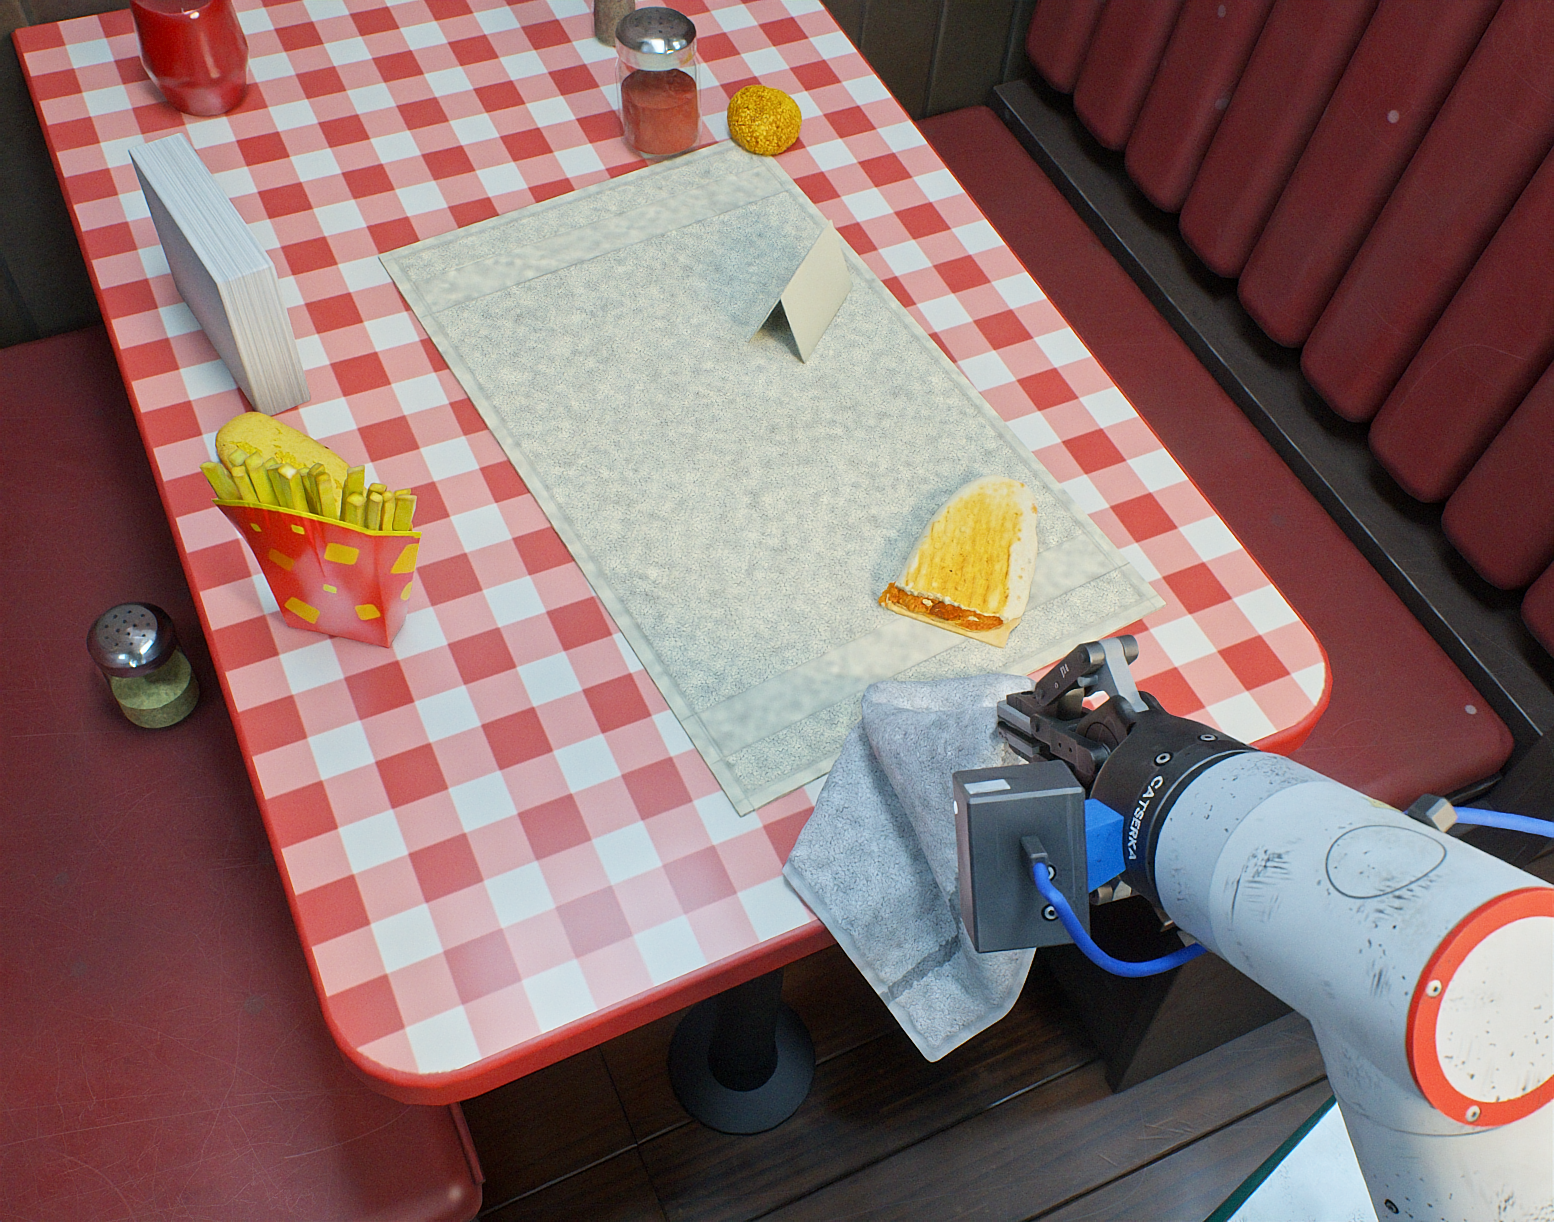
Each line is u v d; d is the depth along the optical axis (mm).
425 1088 825
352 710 949
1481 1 1229
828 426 1101
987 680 954
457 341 1127
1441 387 1339
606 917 880
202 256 990
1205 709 985
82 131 1238
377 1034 835
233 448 1035
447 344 1125
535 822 912
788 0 1396
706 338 1144
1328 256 1423
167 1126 1081
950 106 1830
